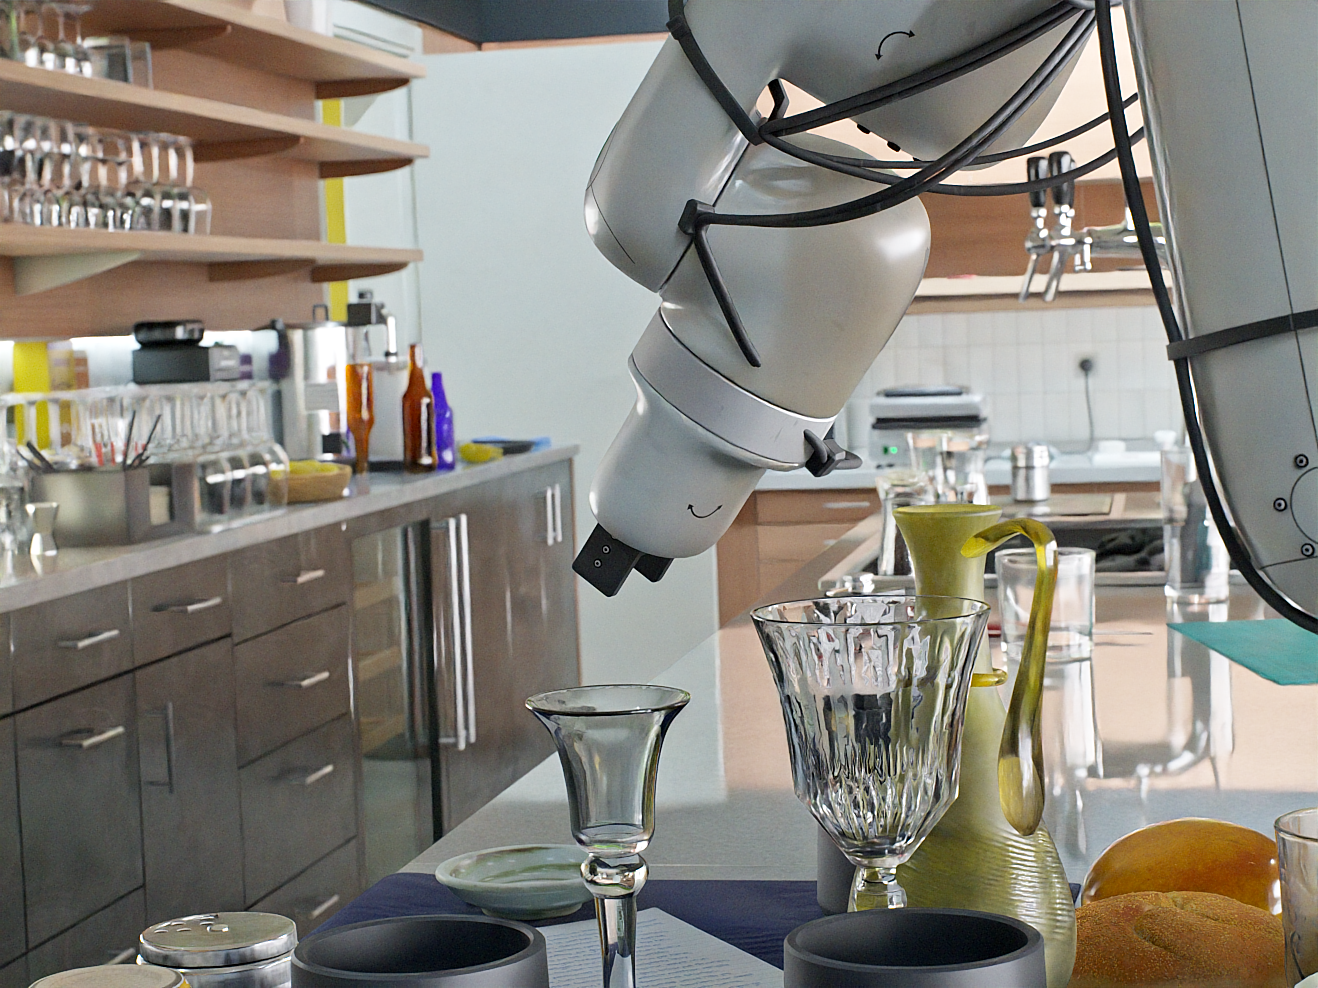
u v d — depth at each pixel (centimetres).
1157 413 770.1
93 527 364.3
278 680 410.4
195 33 492.0
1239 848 117.2
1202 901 106.8
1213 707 187.1
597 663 697.7
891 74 85.9
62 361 454.1
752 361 90.4
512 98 691.0
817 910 128.1
